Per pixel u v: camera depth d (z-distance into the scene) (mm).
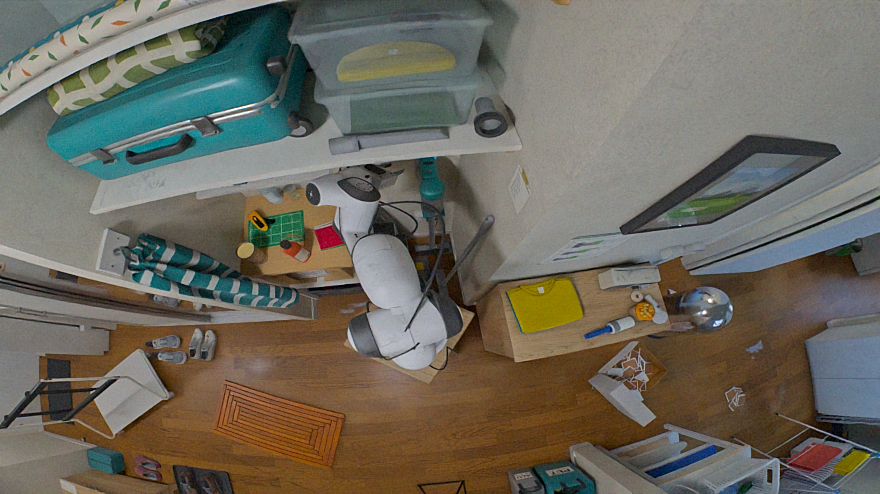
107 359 1839
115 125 387
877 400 1000
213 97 402
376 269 549
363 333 535
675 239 935
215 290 966
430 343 581
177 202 886
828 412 1409
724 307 1384
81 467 1252
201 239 1003
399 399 1838
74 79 306
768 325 1951
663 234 834
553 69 386
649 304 1113
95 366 1803
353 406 1814
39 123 370
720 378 1809
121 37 206
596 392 1832
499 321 1334
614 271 1106
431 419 1785
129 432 1606
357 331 538
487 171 905
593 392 1833
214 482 1482
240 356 1923
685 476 971
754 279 2122
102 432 1569
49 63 191
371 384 1875
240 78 385
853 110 227
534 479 1439
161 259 747
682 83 226
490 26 568
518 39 461
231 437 1658
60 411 1135
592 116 333
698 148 349
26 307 947
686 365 1871
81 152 412
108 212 588
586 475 1431
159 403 1736
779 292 2064
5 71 166
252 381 1856
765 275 2134
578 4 271
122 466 1444
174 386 1802
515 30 459
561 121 411
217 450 1629
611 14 231
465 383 1881
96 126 372
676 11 160
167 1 192
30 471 831
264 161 568
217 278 932
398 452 1691
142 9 189
